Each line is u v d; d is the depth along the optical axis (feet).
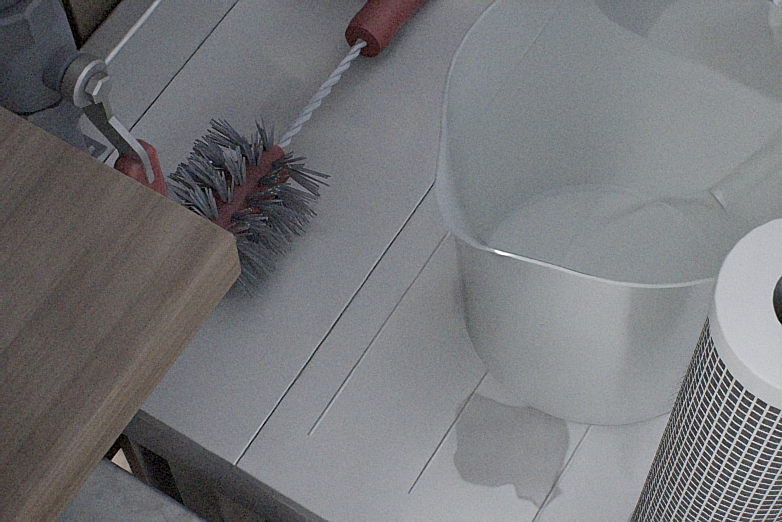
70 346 1.156
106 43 2.426
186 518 2.360
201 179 2.386
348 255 2.463
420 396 2.344
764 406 1.511
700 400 1.632
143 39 2.474
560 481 2.276
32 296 1.177
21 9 1.636
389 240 2.475
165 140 2.572
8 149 1.241
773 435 1.553
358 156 2.551
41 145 1.242
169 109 2.601
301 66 2.640
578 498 2.263
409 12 2.608
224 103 2.606
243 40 2.668
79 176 1.228
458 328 2.398
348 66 2.541
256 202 2.339
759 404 1.515
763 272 1.516
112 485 2.387
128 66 2.473
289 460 2.298
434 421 2.325
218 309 2.420
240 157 2.299
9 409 1.133
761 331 1.486
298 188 2.524
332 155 2.553
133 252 1.194
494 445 2.305
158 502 2.373
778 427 1.534
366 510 2.259
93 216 1.210
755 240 1.533
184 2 2.538
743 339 1.482
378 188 2.521
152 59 2.534
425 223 2.489
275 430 2.321
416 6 2.620
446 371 2.364
